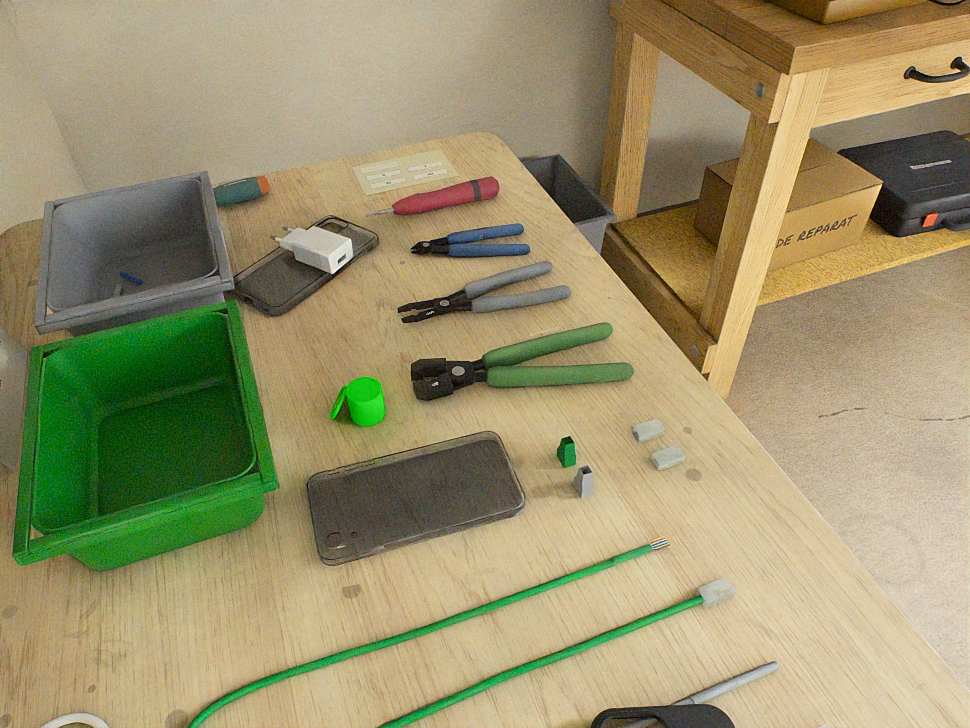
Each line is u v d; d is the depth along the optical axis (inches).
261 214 32.92
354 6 53.47
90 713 17.48
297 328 27.30
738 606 19.06
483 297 27.38
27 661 18.43
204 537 20.48
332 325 27.38
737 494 21.56
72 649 18.63
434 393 24.06
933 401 62.84
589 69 63.75
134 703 17.63
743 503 21.33
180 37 50.71
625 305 27.83
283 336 27.00
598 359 25.76
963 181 66.66
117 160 54.55
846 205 61.81
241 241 31.44
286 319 27.69
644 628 18.69
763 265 53.36
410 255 30.44
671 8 50.54
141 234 30.50
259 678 17.99
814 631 18.53
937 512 54.89
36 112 46.64
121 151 54.23
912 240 66.33
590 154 69.71
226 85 53.85
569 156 68.99
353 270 29.79
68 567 20.31
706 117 71.82
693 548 20.30
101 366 23.49
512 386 24.71
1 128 38.44
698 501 21.41
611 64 64.20
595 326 25.88
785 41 39.78
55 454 20.71
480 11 57.02
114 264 30.25
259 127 56.74
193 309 23.91
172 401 24.60
